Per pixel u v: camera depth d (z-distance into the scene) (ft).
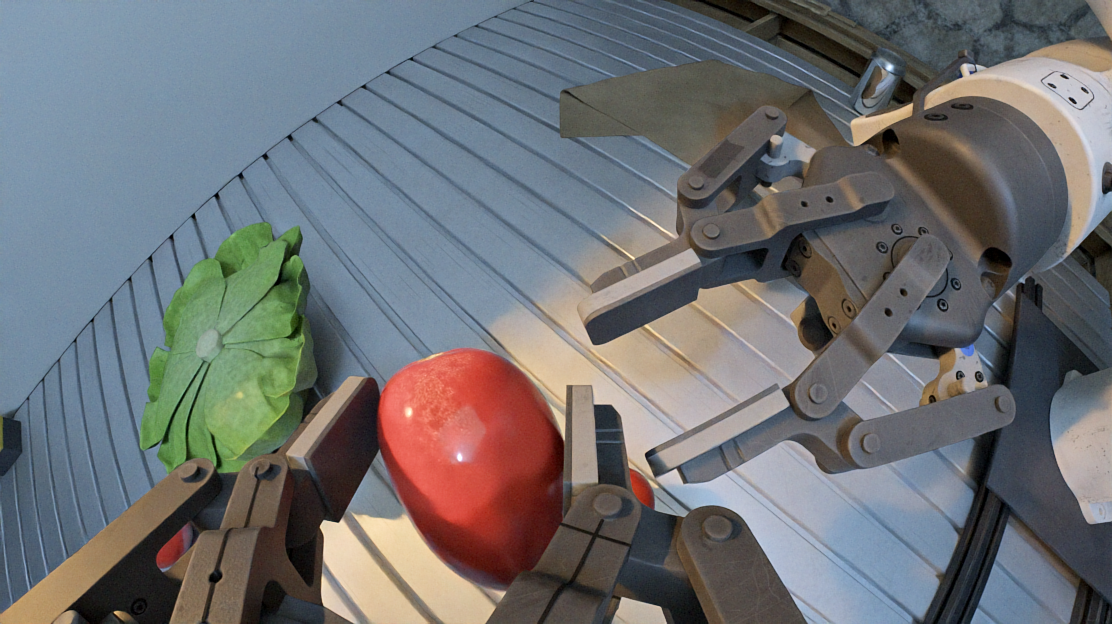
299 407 0.937
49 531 0.882
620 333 0.424
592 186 1.562
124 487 1.026
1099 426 0.656
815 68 2.013
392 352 1.257
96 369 1.260
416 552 0.971
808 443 0.313
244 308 1.004
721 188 0.403
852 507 0.945
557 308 1.305
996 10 1.915
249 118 1.639
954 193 0.296
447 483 0.286
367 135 1.795
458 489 0.286
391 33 1.943
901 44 2.848
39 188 0.934
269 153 1.822
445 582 0.932
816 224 0.345
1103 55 0.240
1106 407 0.650
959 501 0.888
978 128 0.265
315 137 1.838
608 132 1.689
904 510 0.912
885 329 0.280
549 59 2.023
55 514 0.920
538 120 1.788
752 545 0.182
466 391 0.313
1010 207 0.241
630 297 0.369
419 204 1.549
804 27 3.370
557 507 0.326
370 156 1.715
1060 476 0.751
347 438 0.306
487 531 0.290
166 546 0.816
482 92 1.934
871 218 0.341
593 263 1.378
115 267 1.411
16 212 0.885
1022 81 0.257
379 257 1.436
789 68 1.993
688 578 0.189
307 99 1.835
